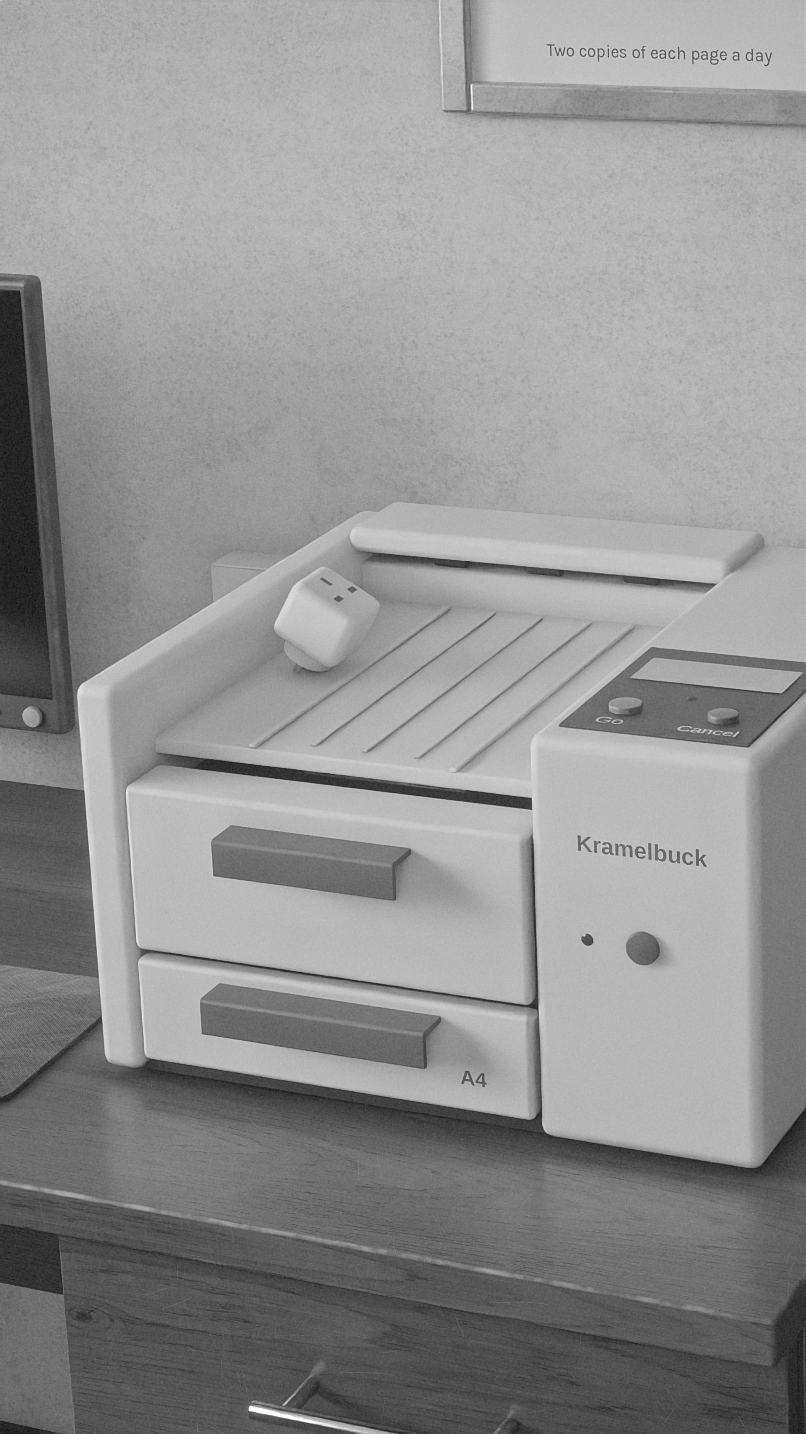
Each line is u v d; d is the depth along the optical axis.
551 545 2.316
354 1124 2.107
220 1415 2.080
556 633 2.307
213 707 2.192
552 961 2.021
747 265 2.367
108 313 2.593
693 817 1.951
